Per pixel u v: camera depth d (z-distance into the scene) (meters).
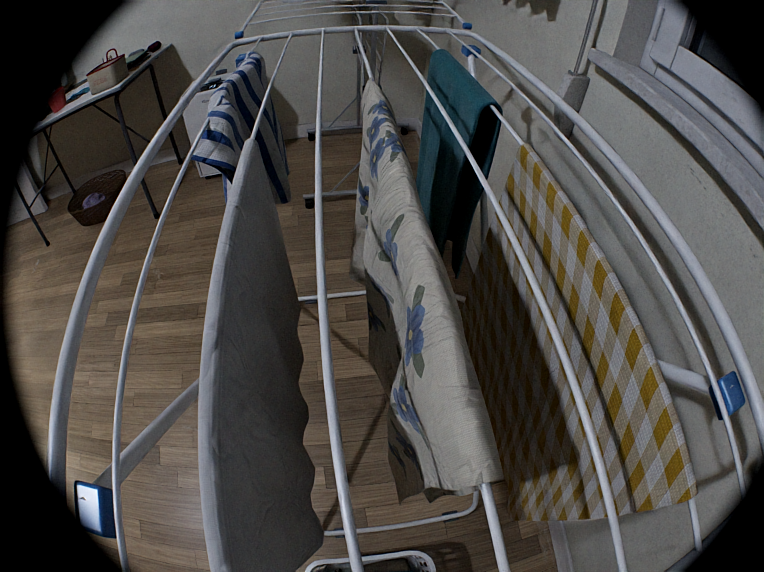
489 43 0.592
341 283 1.337
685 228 0.429
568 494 0.268
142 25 1.048
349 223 1.524
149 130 1.584
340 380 1.115
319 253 0.226
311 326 1.222
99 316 1.139
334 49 1.529
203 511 0.127
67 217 1.486
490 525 0.139
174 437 0.925
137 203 1.557
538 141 0.831
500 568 0.125
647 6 0.377
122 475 0.168
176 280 1.286
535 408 0.348
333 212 1.559
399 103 1.875
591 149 0.634
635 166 0.519
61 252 1.321
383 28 0.620
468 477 0.155
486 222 0.684
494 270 0.427
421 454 0.256
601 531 0.614
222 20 1.221
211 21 1.203
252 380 0.235
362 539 0.822
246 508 0.159
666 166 0.444
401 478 0.401
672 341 0.476
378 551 0.803
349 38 1.492
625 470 0.200
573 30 0.563
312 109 1.803
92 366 1.005
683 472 0.146
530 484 0.355
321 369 1.132
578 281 0.264
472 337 0.522
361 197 0.465
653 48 0.418
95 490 0.126
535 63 0.749
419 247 0.232
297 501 0.290
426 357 0.203
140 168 0.282
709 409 0.378
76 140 1.389
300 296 1.290
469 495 0.920
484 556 0.800
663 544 0.403
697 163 0.375
